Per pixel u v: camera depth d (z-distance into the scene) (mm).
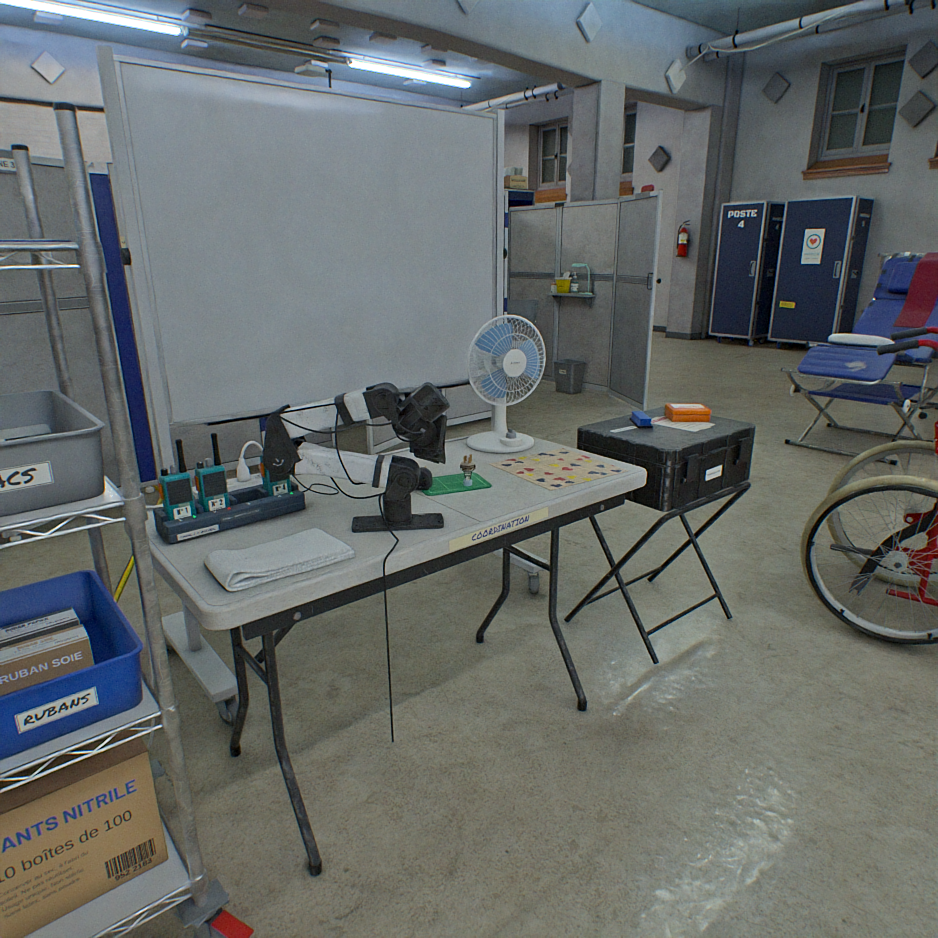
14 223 3065
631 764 1802
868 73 8631
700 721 1965
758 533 3269
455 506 1590
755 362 8285
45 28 8823
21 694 1006
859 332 4901
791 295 8960
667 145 10722
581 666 2231
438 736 1913
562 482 1745
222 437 4106
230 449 4156
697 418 2306
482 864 1511
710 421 2323
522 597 2681
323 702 2062
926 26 7869
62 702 1054
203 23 8442
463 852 1542
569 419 5532
